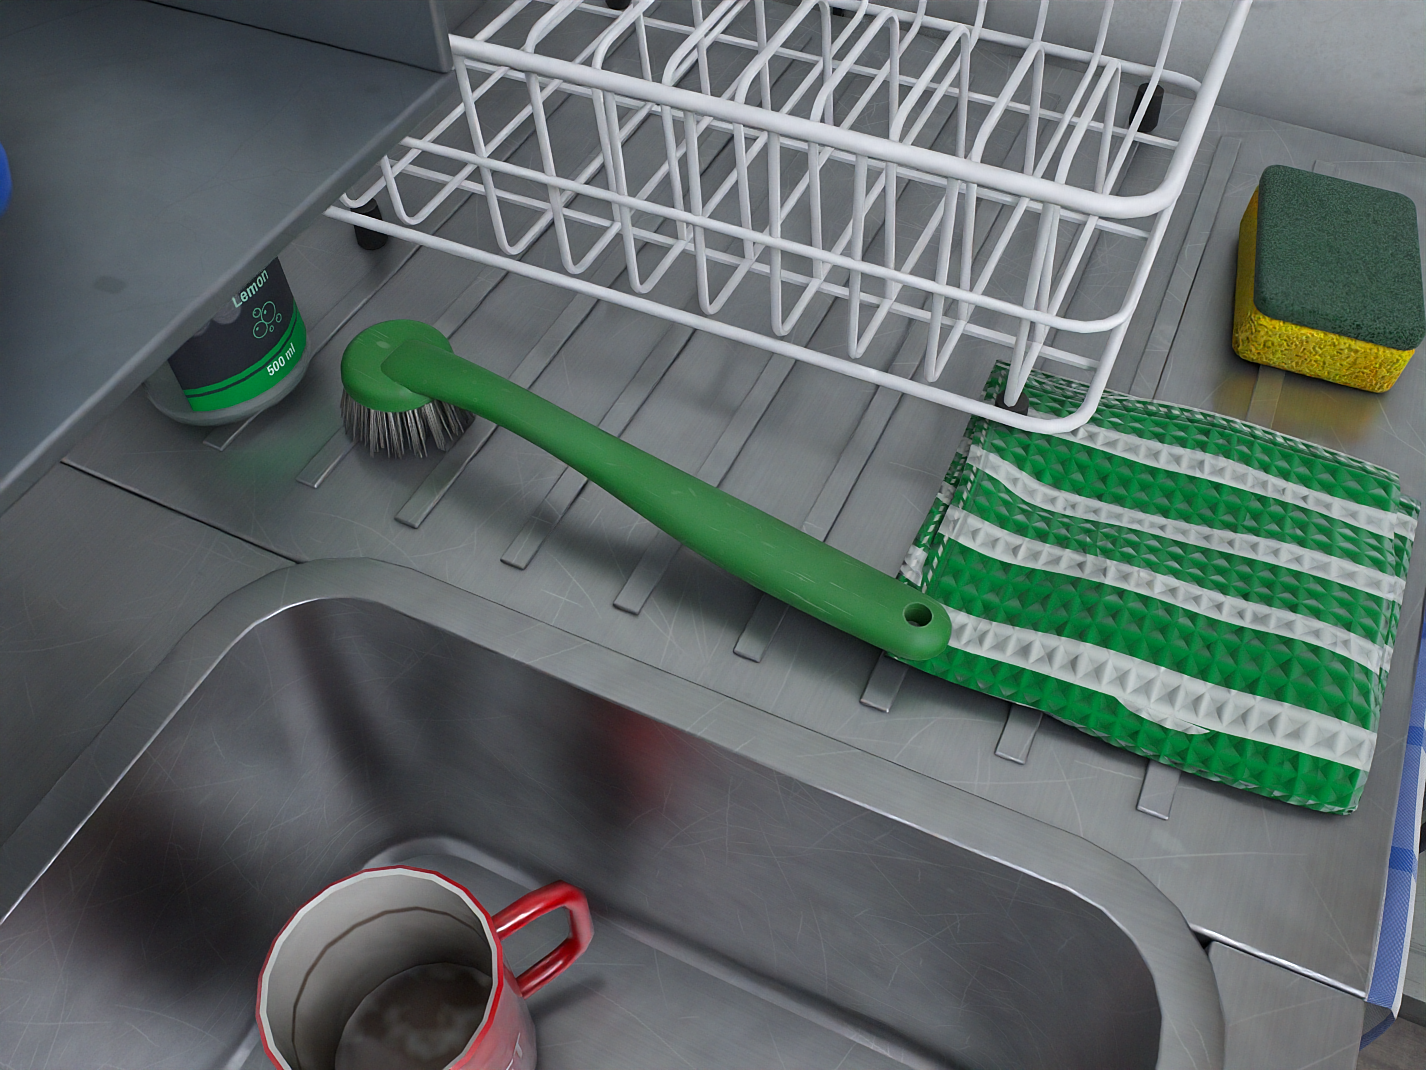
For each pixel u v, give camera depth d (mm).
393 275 538
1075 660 394
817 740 390
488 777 481
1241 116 609
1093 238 545
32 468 147
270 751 451
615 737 415
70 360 156
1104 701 389
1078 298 523
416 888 436
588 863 494
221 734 423
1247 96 628
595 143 598
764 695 403
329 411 486
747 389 491
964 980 423
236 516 453
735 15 631
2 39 208
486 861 530
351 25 198
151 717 397
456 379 440
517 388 437
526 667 410
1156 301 522
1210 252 542
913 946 422
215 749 422
